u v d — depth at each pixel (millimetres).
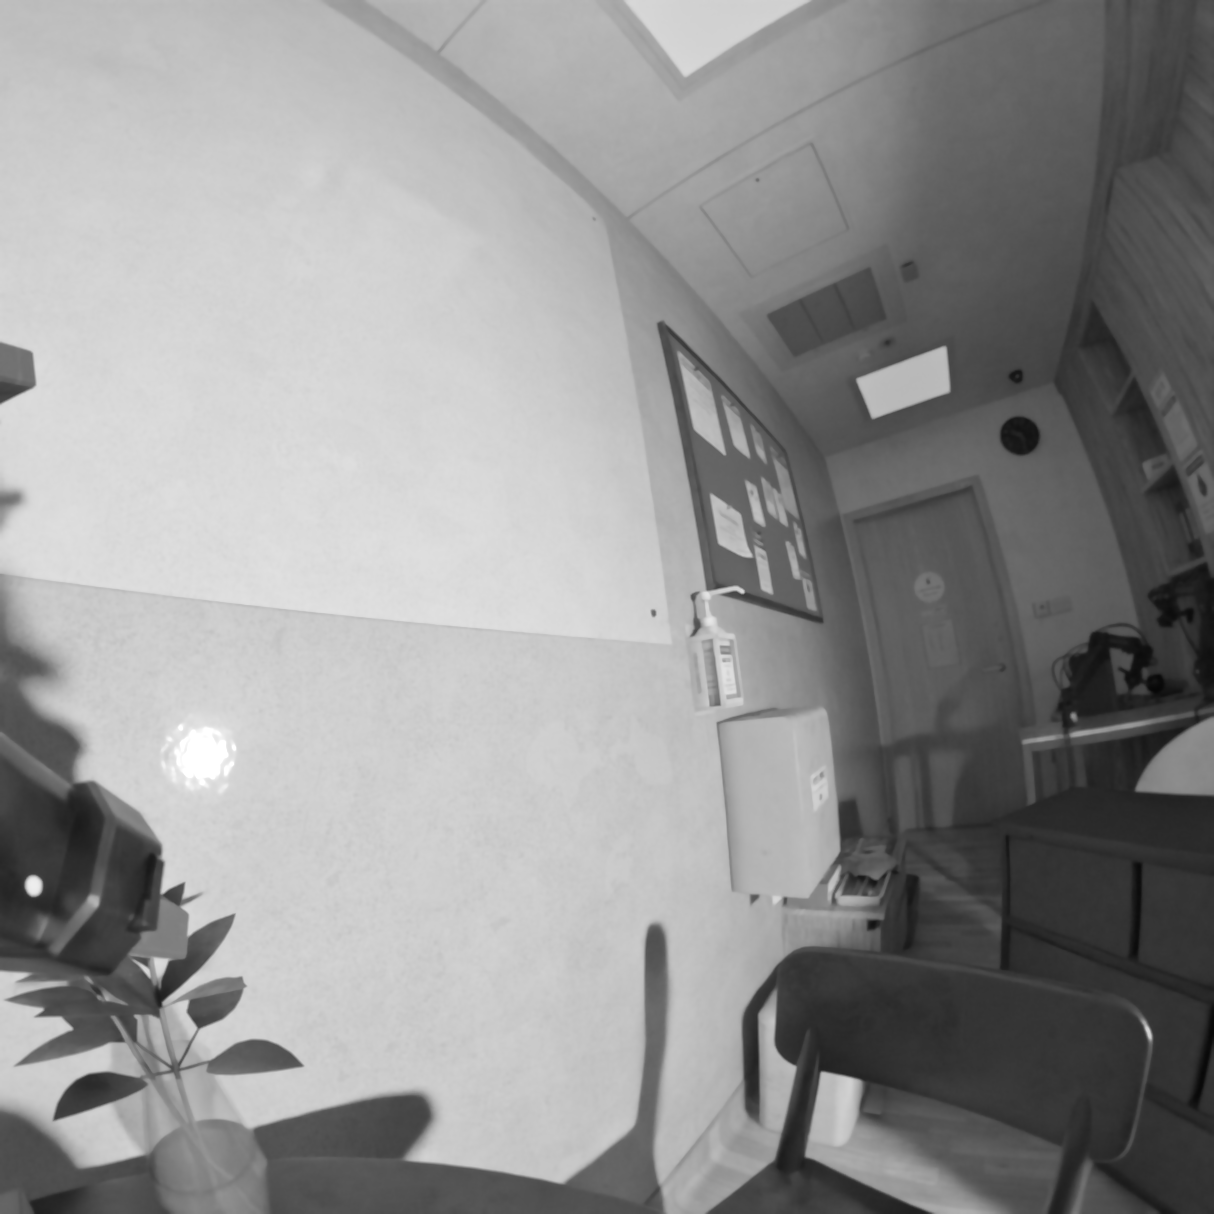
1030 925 659
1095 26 488
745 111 1054
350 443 521
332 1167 223
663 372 1296
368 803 455
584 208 1189
